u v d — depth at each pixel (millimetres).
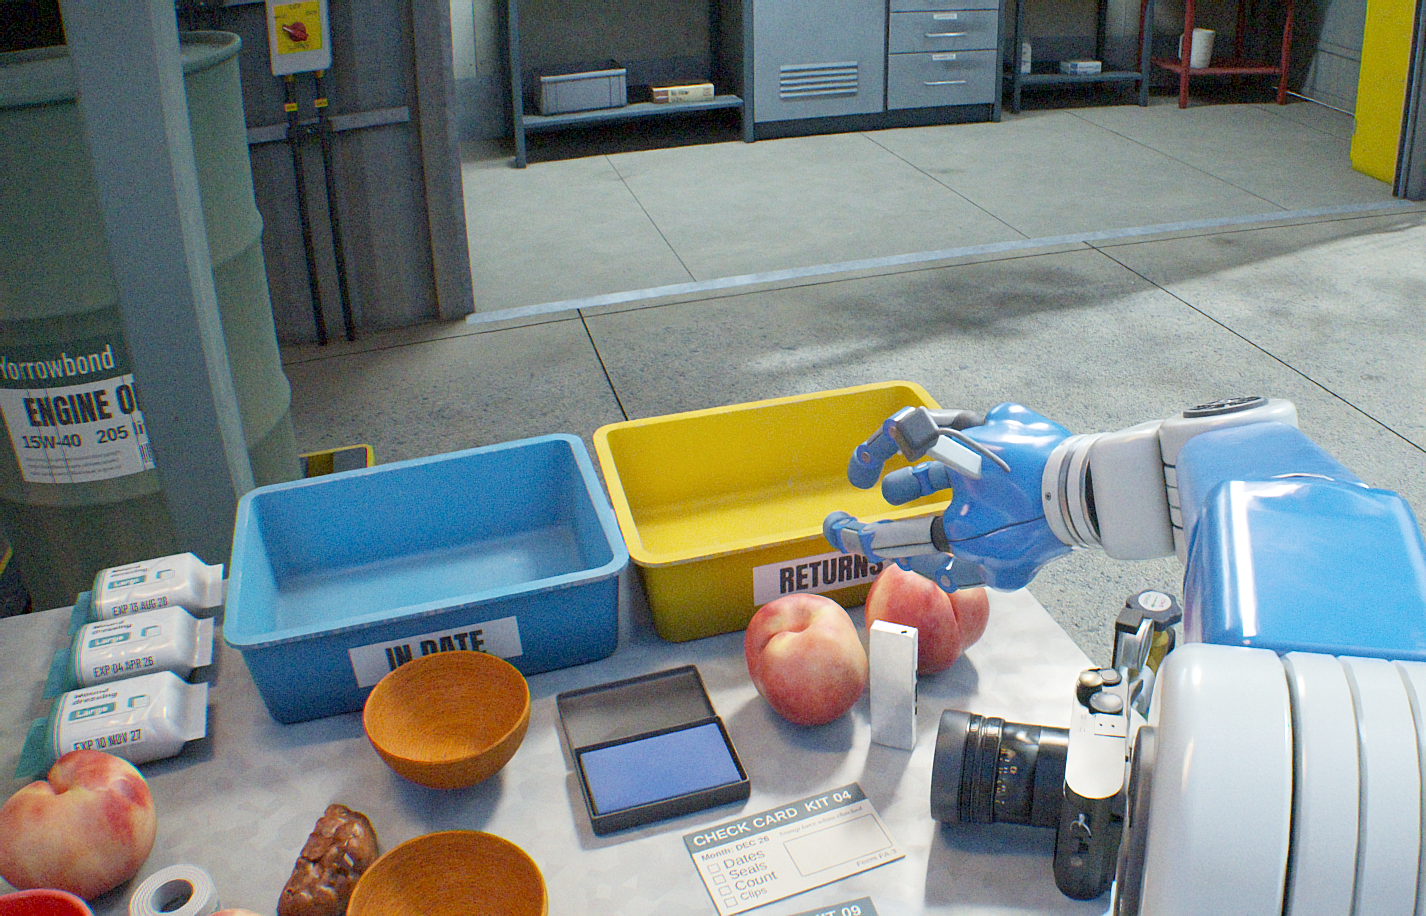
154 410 1122
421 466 969
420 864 632
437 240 3338
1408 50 5094
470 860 644
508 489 1013
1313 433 3009
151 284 1078
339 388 2982
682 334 3406
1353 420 3087
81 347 1462
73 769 601
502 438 2788
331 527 941
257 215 1785
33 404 1463
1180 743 222
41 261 1396
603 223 4302
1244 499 338
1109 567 2426
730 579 904
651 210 4459
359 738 776
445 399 2959
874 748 822
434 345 3265
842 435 1145
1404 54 5121
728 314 3556
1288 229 4599
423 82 3151
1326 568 305
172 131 1042
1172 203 4815
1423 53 4880
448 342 3288
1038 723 854
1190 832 210
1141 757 242
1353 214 4856
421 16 3079
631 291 3685
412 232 3326
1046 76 6281
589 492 946
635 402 3000
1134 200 4824
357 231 3241
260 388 1772
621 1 5535
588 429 2855
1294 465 408
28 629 828
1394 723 223
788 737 827
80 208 1404
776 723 839
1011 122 6001
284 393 1880
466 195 4607
